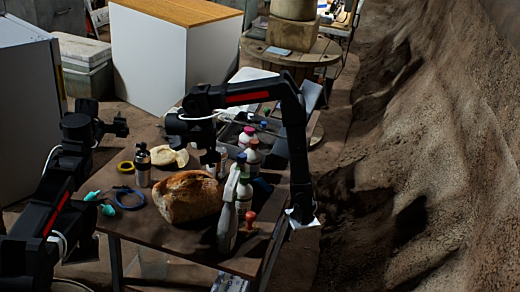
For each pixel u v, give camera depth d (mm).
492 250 1087
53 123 2216
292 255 2165
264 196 1336
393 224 1868
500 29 1616
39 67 2028
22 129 2088
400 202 1981
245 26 4801
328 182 2546
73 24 3828
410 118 2453
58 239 850
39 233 752
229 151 1471
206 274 1655
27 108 2064
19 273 738
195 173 1221
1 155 2055
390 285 1517
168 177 1230
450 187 1706
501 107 1418
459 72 2071
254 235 1181
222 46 3095
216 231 1082
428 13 3566
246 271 1067
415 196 1884
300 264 2119
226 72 3273
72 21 3805
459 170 1731
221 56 3134
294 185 1157
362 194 2273
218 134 1558
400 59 3655
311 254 2187
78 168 899
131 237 1120
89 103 981
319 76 3623
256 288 1356
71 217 939
